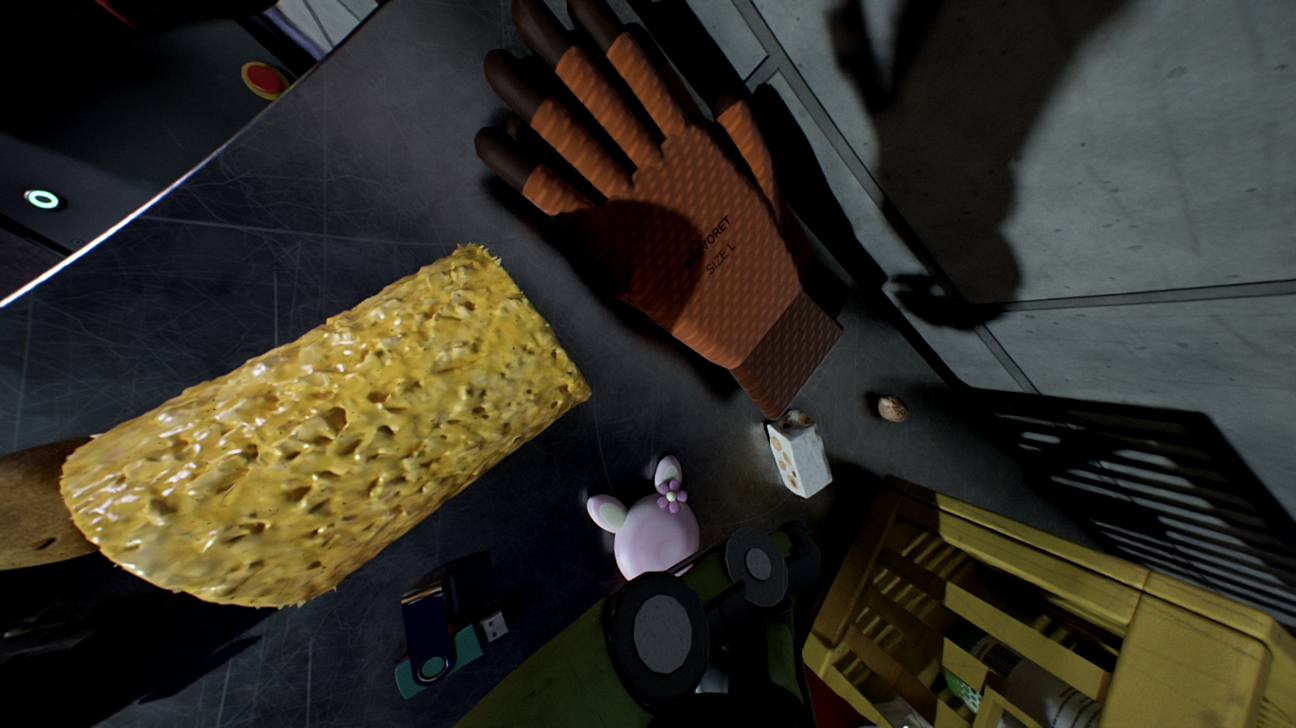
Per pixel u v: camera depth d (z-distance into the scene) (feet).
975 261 0.894
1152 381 0.922
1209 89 0.542
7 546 0.471
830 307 0.960
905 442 1.173
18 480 0.470
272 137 0.606
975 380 1.252
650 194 0.684
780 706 0.266
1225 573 1.422
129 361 0.572
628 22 0.787
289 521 0.426
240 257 0.600
